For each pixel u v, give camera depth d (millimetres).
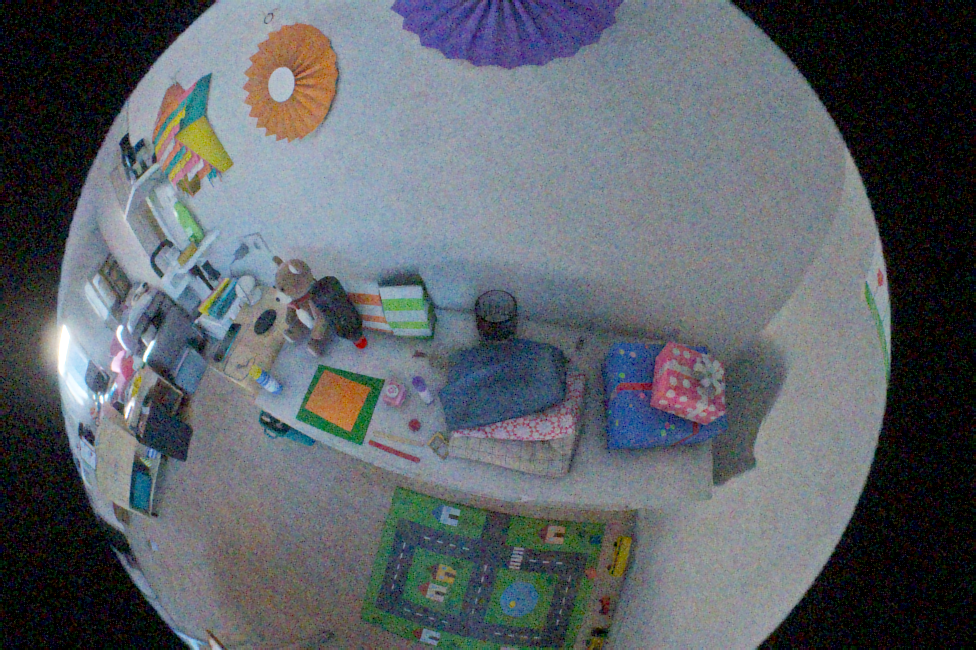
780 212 209
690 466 377
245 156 367
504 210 424
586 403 492
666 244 376
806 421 215
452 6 147
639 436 357
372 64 235
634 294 491
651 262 417
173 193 387
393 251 558
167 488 938
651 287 462
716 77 122
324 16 145
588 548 850
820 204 125
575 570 800
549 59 194
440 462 458
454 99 280
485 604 754
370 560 891
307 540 927
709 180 254
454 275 580
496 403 464
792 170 138
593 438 451
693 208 303
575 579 774
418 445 477
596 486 399
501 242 481
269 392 570
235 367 582
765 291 341
